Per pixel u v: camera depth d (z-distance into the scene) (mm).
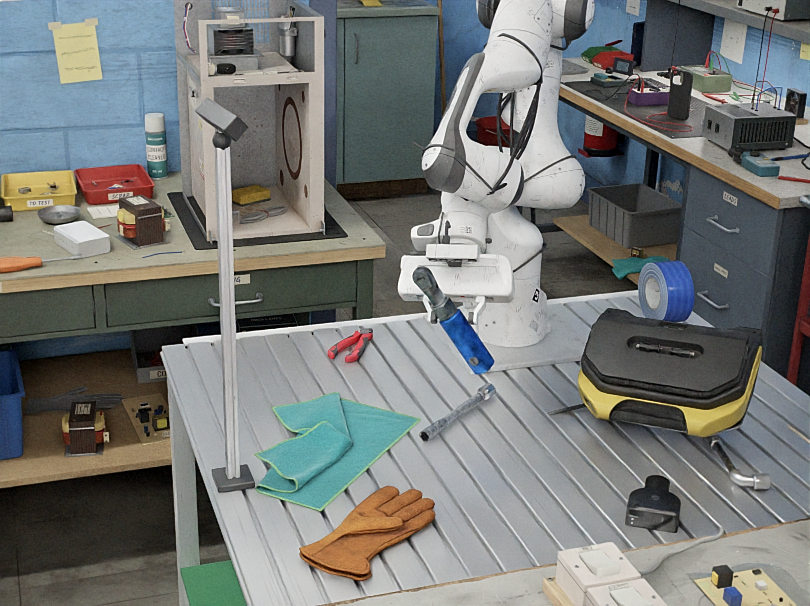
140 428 3051
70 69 3179
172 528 3199
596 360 2174
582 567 1478
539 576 1562
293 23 2968
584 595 1450
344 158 5649
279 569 1790
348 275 2904
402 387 2342
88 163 3287
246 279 2826
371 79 5549
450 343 2504
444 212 2183
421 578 1776
